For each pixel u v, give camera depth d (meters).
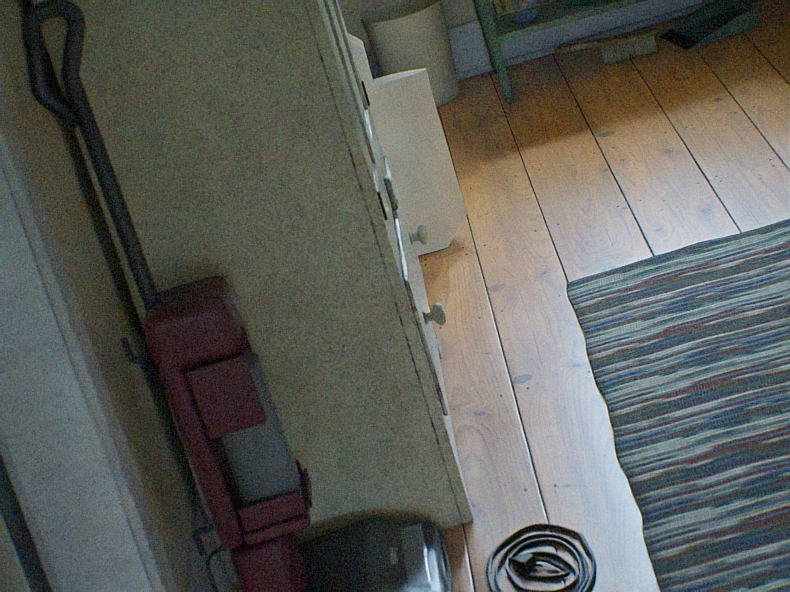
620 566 3.651
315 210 3.761
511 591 3.674
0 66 3.342
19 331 3.212
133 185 3.732
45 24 3.640
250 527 3.606
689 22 6.613
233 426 3.550
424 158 5.293
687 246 4.887
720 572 3.526
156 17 3.646
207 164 3.727
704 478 3.847
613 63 6.467
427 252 5.362
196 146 3.716
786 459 3.828
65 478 3.286
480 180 5.787
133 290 3.789
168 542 3.606
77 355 3.238
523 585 3.682
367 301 3.816
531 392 4.414
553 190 5.545
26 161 3.234
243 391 3.533
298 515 3.605
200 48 3.666
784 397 4.059
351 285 3.806
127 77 3.674
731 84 5.957
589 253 5.055
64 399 3.247
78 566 3.330
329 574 3.696
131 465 3.373
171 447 3.895
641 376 4.318
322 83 3.694
